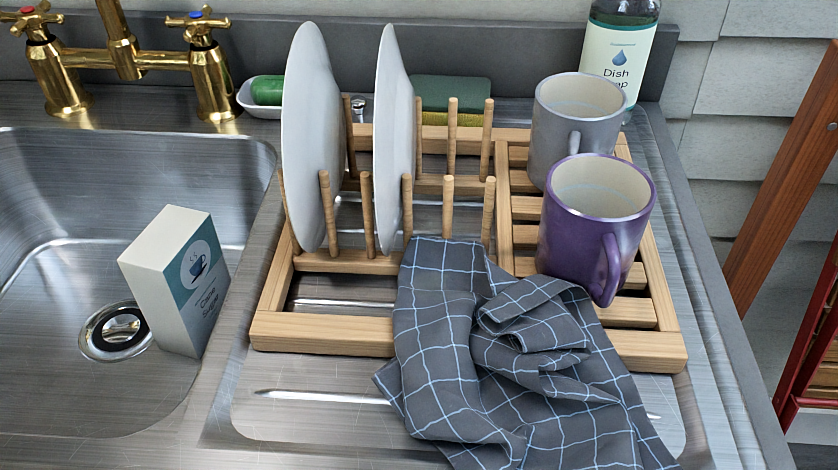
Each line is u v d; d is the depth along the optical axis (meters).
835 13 0.687
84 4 0.741
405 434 0.448
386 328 0.486
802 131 0.697
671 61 0.743
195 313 0.655
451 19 0.712
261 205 0.618
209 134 0.706
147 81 0.780
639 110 0.731
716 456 0.428
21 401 0.647
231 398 0.469
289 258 0.541
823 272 0.746
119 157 0.732
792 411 0.812
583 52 0.664
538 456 0.431
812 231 0.900
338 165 0.543
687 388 0.468
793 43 0.719
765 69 0.740
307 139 0.468
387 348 0.483
